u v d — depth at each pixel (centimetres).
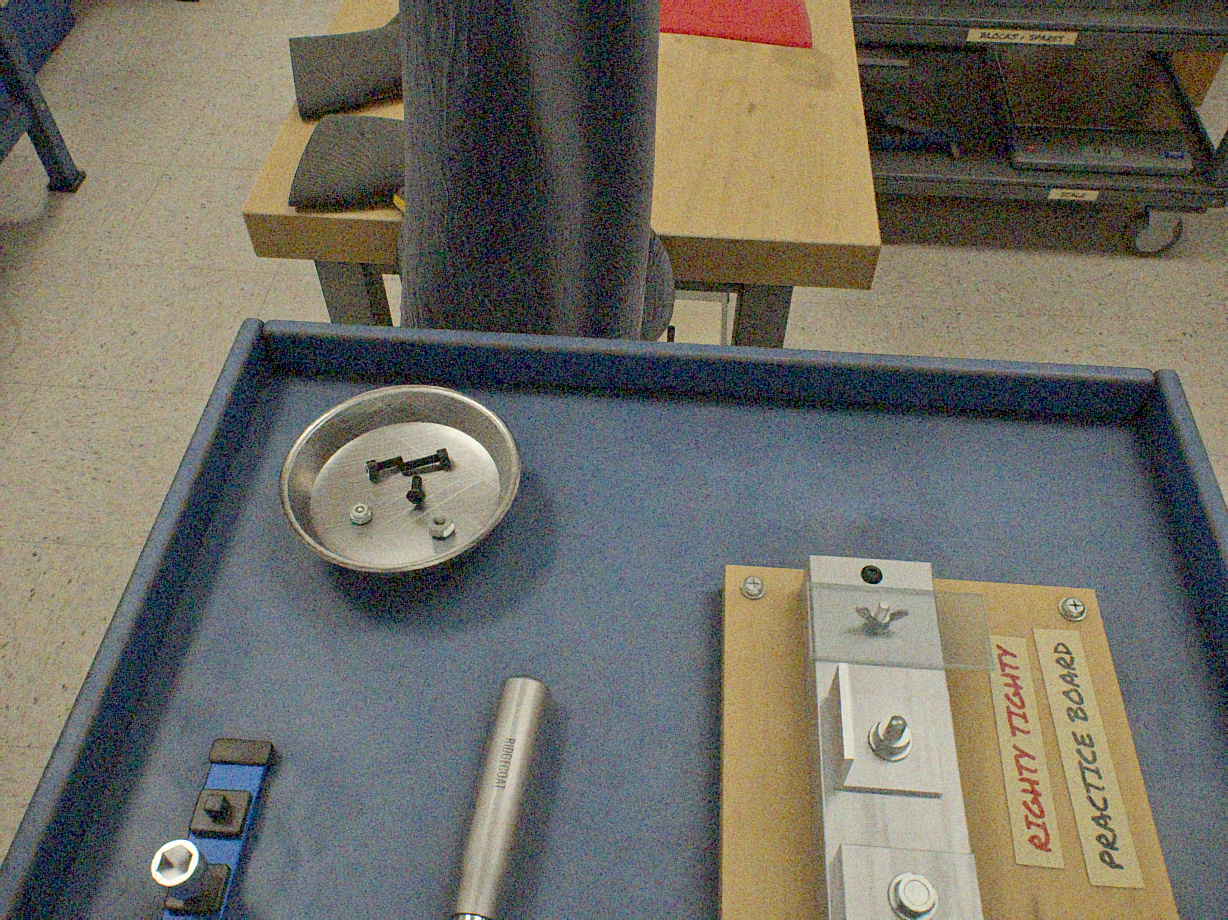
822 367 53.7
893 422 55.0
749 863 38.6
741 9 94.4
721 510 51.3
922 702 39.6
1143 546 50.0
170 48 242.1
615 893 39.8
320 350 55.5
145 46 242.5
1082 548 49.9
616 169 51.7
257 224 76.6
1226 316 186.2
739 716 42.3
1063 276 193.0
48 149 201.0
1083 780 40.6
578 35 46.5
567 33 46.9
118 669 42.7
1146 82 194.9
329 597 48.0
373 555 47.7
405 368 56.1
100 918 39.2
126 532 155.5
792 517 51.0
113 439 167.0
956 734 41.9
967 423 55.0
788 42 90.8
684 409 55.5
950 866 34.8
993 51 203.3
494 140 55.1
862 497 51.8
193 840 40.4
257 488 52.0
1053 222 203.0
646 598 48.1
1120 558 49.6
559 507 51.3
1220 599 46.0
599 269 56.9
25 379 175.2
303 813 41.7
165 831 41.2
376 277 86.6
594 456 53.4
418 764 43.0
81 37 244.8
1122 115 188.0
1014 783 40.5
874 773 37.8
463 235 59.6
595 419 55.0
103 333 182.3
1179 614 47.7
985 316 186.1
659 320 78.7
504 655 46.2
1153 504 51.6
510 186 57.0
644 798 42.1
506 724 41.8
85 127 221.8
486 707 44.6
